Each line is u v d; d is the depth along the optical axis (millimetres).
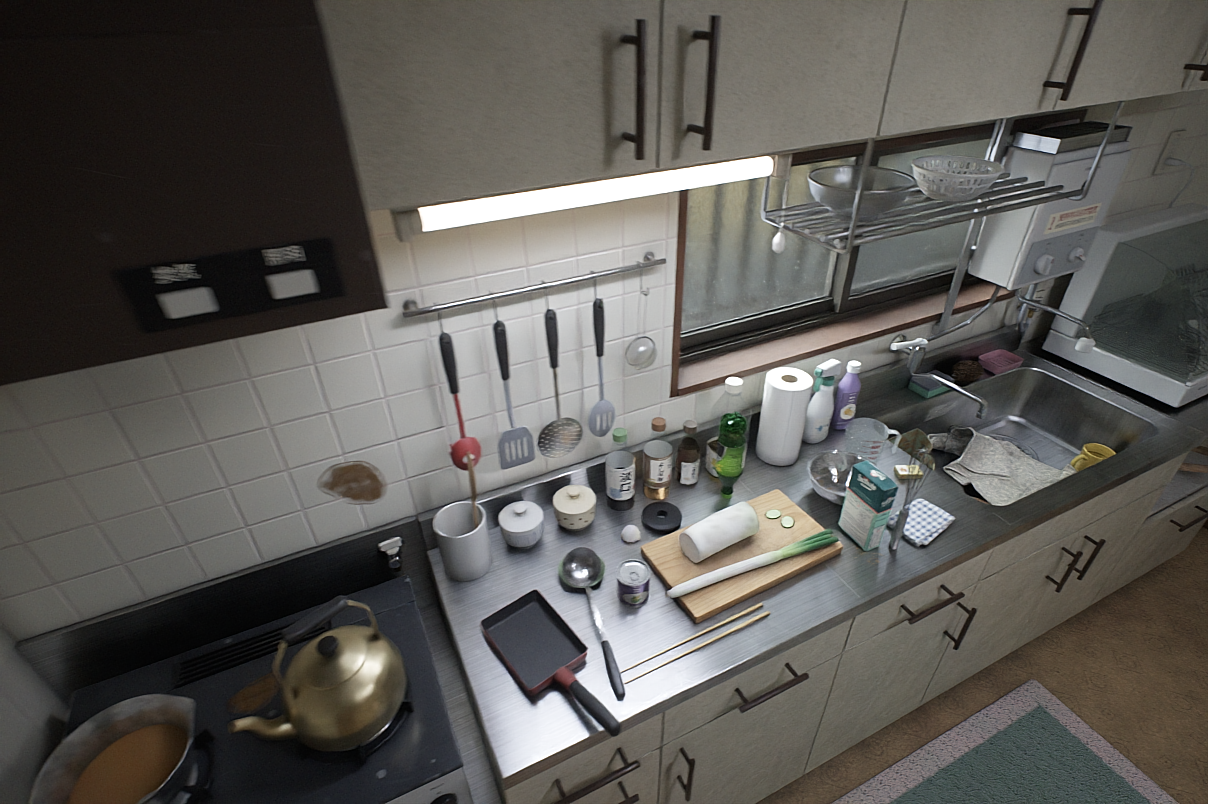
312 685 949
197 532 1134
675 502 1475
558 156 727
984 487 1741
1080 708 1857
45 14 351
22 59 352
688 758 1204
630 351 1362
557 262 1176
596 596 1254
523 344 1235
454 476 1325
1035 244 1548
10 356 419
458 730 1217
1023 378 1962
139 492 1052
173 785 902
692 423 1445
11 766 993
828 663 1331
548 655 1142
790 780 1614
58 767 911
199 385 1008
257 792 963
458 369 1199
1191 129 1875
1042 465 1838
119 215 406
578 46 675
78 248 406
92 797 911
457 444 1210
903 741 1789
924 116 940
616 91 718
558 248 1163
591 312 1267
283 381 1064
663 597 1248
